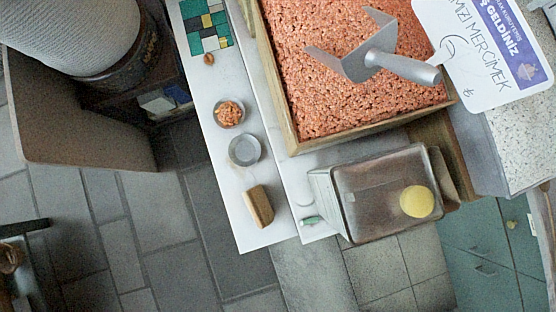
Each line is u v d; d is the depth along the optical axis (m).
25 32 0.511
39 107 0.715
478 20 0.312
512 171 0.459
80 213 1.523
